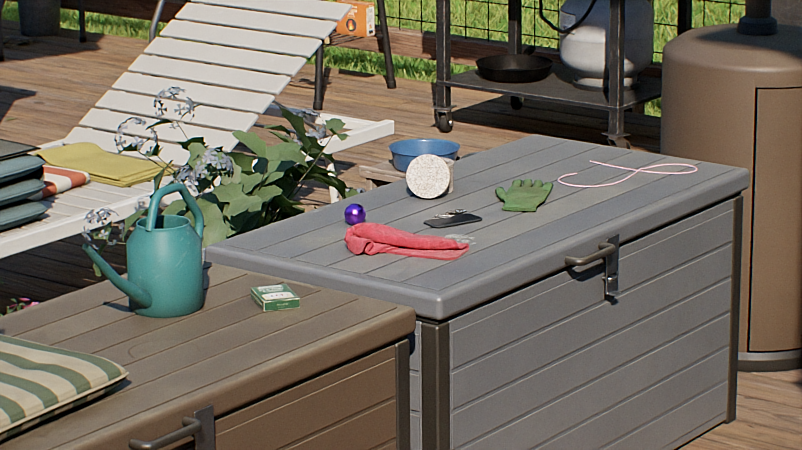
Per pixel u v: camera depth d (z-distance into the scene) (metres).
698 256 4.879
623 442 4.742
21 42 9.341
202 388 3.657
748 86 5.268
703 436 5.040
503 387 4.349
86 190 5.789
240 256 4.386
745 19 5.428
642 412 4.786
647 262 4.704
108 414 3.539
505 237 4.464
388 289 4.179
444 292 4.136
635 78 7.590
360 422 3.995
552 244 4.423
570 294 4.483
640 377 4.756
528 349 4.393
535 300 4.385
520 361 4.377
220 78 6.253
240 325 3.956
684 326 4.872
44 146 6.244
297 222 4.582
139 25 11.863
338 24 8.395
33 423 3.456
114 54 9.161
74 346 3.854
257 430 3.770
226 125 6.081
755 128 5.744
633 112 8.091
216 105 6.173
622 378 4.697
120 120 6.259
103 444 3.458
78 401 3.536
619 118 7.337
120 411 3.551
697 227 4.850
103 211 5.606
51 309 4.051
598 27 7.435
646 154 5.089
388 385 4.045
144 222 4.044
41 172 5.526
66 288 6.141
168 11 9.328
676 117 5.409
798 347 5.452
